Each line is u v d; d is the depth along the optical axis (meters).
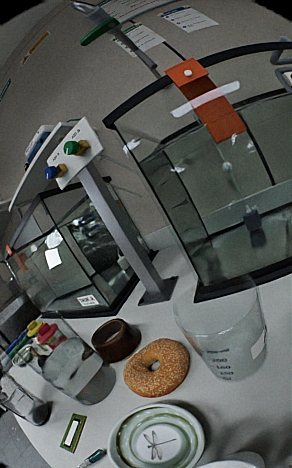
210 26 0.180
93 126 0.530
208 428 0.078
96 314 0.408
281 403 0.061
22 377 0.249
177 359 0.160
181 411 0.096
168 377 0.141
